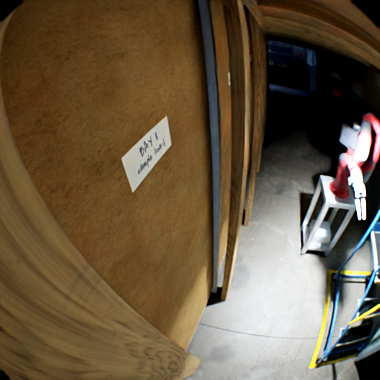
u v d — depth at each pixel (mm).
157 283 529
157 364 238
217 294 1676
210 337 1381
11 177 52
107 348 117
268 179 2707
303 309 1405
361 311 799
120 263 356
